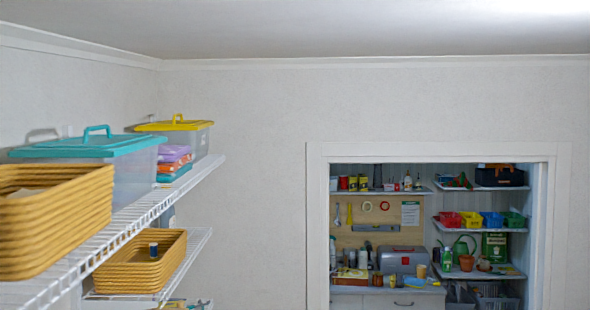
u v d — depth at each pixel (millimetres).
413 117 1949
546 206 1957
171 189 1207
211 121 1814
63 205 683
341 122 1966
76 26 998
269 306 2055
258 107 1977
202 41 1301
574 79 1904
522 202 3731
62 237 688
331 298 3527
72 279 1248
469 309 3693
